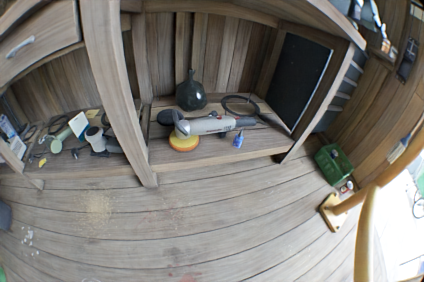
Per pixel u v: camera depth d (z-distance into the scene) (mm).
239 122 638
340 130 911
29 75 378
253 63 947
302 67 658
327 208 607
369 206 274
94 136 465
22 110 549
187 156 595
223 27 708
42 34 108
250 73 1011
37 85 524
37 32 95
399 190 641
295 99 780
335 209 592
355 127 743
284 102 886
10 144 310
